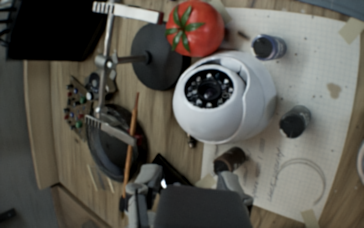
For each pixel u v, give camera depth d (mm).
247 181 283
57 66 466
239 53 237
